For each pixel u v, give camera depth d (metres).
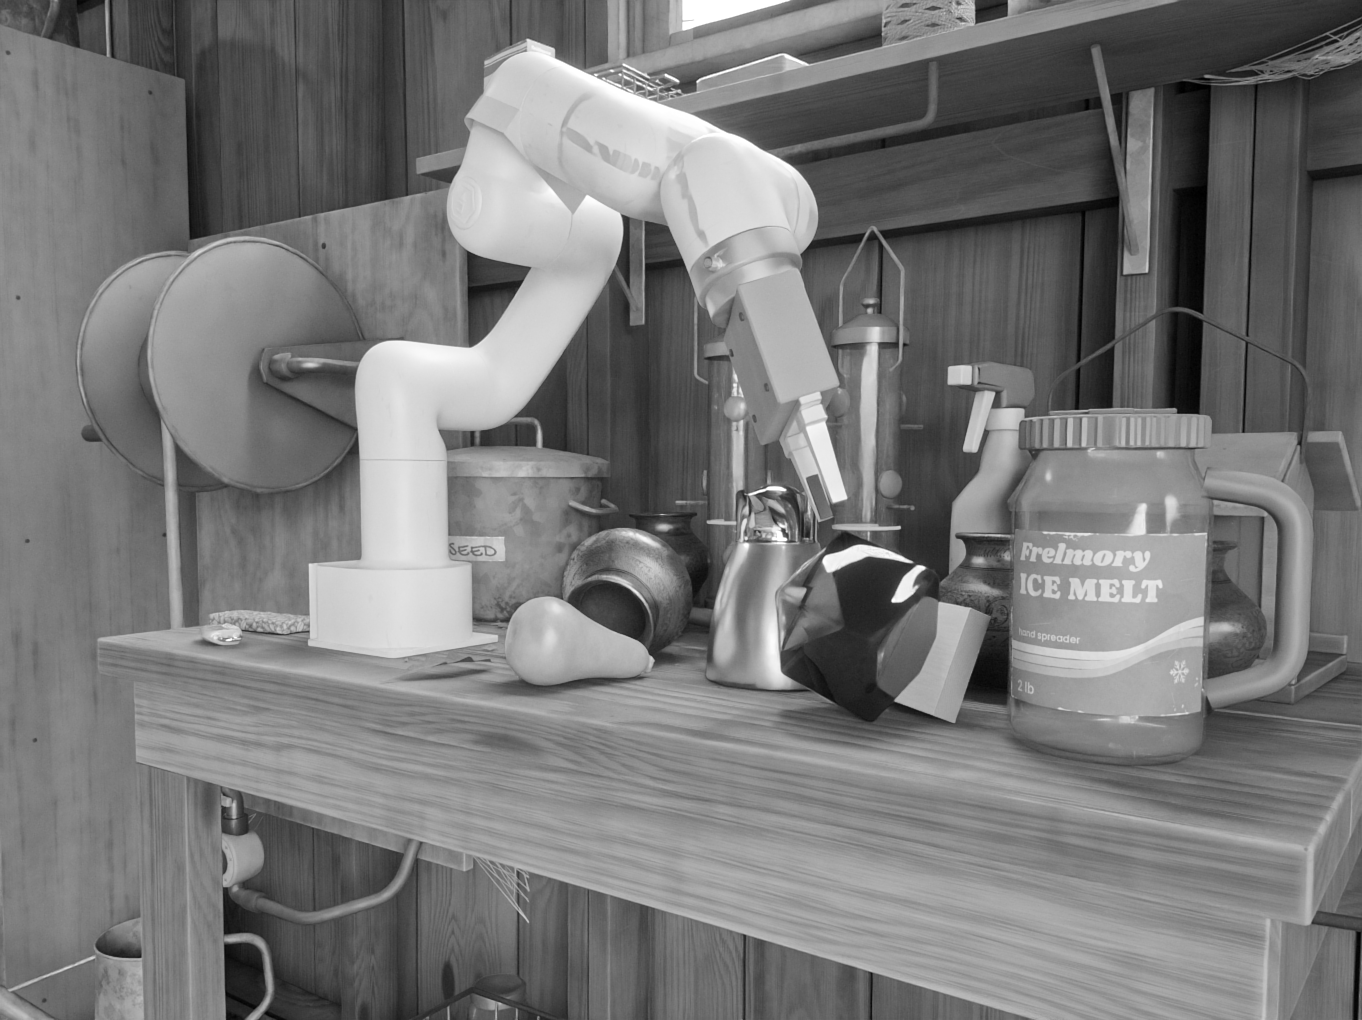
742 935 1.534
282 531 1.911
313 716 0.938
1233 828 0.537
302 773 0.991
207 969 1.130
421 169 1.403
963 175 1.249
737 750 0.688
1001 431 1.080
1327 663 0.914
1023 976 0.616
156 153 1.994
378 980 1.931
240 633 1.096
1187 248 1.162
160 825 1.133
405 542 1.052
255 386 1.537
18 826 1.858
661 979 1.621
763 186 0.788
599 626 0.892
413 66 1.821
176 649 1.064
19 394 1.830
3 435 1.814
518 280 1.652
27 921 1.875
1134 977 0.582
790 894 0.701
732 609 0.882
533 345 1.098
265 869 2.185
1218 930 0.557
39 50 1.833
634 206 0.856
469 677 0.917
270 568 1.936
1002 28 0.970
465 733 0.831
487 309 1.756
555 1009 1.749
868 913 0.670
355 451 1.781
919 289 1.336
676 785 0.718
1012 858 0.590
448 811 0.883
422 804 0.901
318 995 2.105
